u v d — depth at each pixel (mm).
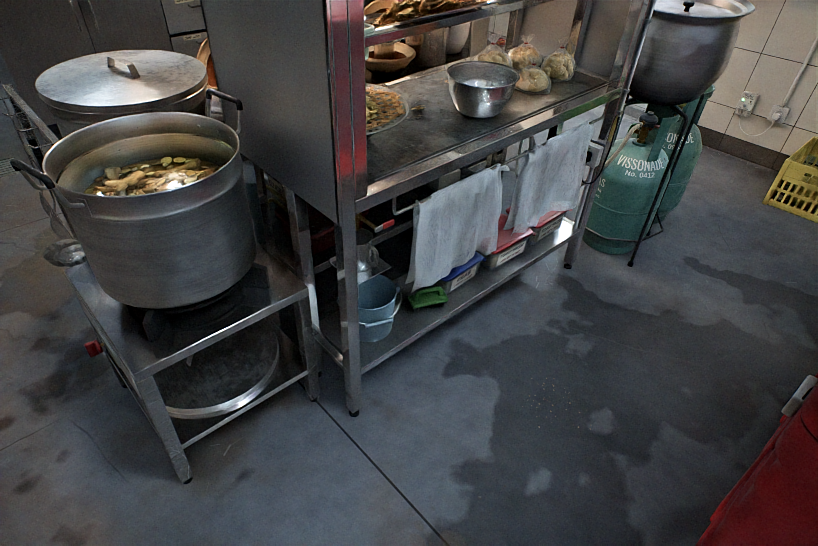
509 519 1511
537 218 1907
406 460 1638
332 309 2132
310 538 1455
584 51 1943
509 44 2113
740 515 935
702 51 1832
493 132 1571
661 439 1725
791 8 2771
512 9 1604
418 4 1438
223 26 1267
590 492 1580
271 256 1581
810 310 2214
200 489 1552
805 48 2794
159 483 1563
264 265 1548
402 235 2529
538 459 1655
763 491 871
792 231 2646
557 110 1670
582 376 1910
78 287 1454
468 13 1492
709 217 2722
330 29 977
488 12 1542
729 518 954
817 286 2332
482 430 1727
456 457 1651
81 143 1300
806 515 828
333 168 1161
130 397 1787
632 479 1616
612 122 1926
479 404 1804
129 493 1539
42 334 1989
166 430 1395
